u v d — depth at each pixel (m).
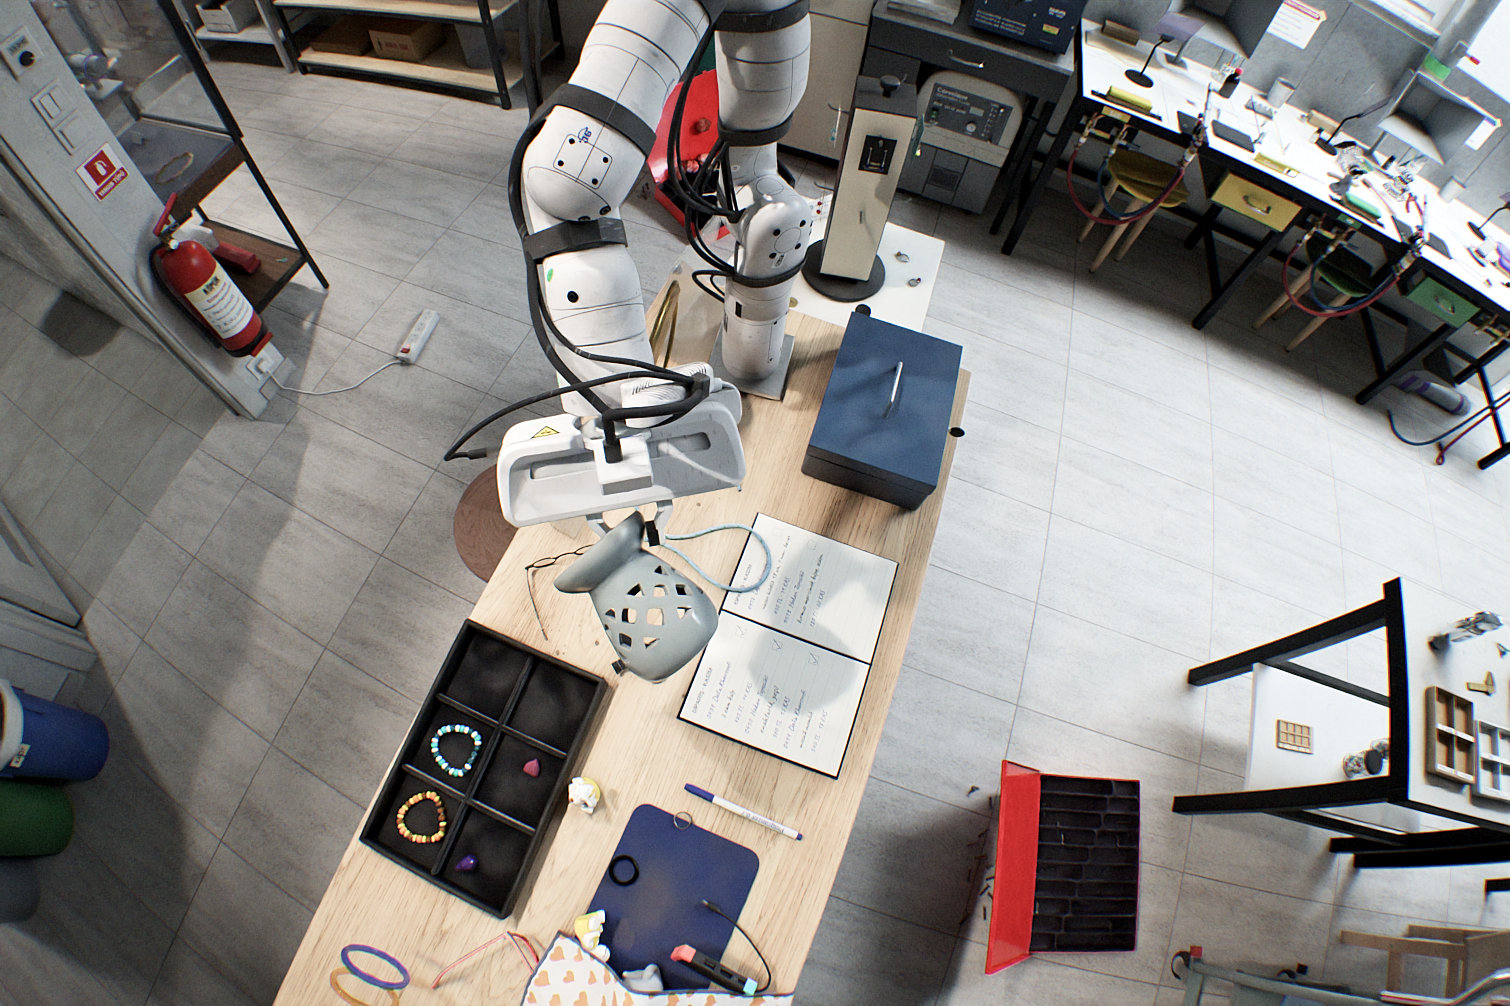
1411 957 1.100
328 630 1.620
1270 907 1.257
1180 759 1.489
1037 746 1.524
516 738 0.711
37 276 2.322
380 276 2.287
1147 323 2.288
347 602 1.664
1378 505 1.898
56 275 2.081
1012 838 1.219
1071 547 1.812
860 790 0.700
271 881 1.274
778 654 0.775
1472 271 1.497
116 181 1.225
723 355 0.970
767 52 0.524
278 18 2.778
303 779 1.415
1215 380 2.161
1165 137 1.695
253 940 1.191
